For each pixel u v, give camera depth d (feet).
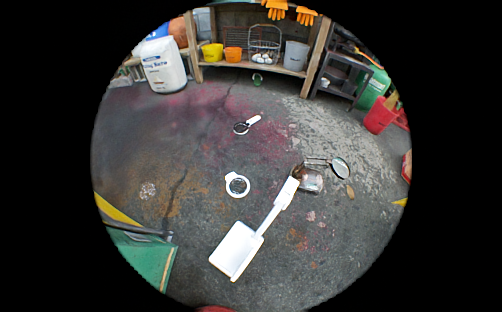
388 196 1.976
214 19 2.941
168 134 2.567
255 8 2.662
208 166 2.215
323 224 1.767
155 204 1.810
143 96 3.418
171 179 2.053
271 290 1.294
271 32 3.252
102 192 1.773
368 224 1.722
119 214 0.913
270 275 1.406
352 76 3.619
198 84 3.664
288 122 2.865
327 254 1.529
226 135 2.590
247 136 2.595
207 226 1.716
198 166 2.207
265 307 1.158
